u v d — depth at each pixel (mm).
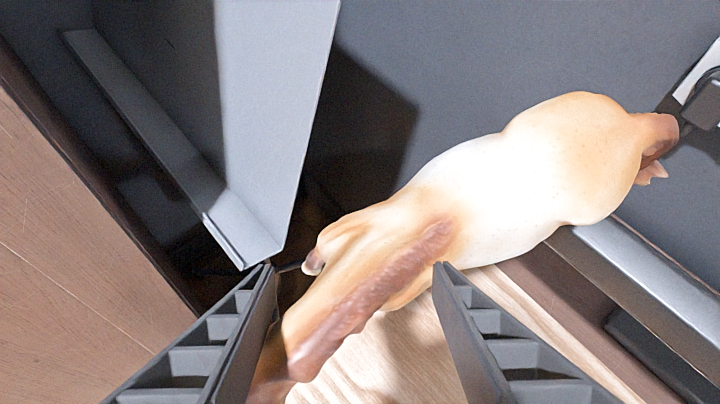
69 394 467
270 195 463
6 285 321
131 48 599
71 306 381
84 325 409
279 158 425
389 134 866
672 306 233
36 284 339
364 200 1141
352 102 910
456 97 660
